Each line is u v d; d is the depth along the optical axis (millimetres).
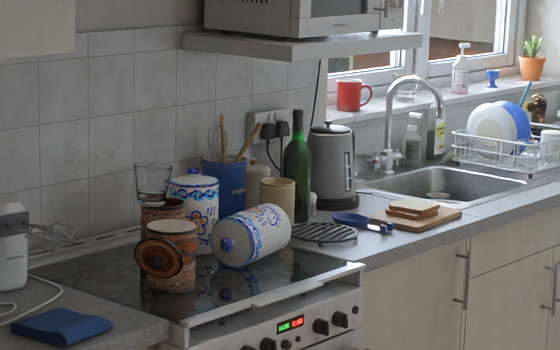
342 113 3790
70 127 2907
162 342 2440
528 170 3969
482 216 3322
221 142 3111
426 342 3252
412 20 4268
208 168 3168
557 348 3875
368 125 3841
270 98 3455
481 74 4661
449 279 3291
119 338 2310
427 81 3688
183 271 2574
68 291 2574
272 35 3017
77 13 2877
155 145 3135
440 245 3149
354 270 2789
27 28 2374
